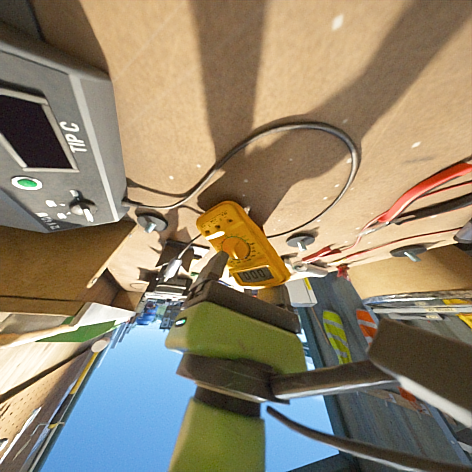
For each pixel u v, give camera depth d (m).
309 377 0.064
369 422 1.207
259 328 0.100
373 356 0.052
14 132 0.072
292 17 0.069
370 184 0.147
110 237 0.197
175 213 0.204
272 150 0.122
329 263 0.342
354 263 0.334
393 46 0.074
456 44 0.073
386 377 0.051
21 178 0.090
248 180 0.150
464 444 0.711
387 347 0.053
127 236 0.209
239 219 0.151
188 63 0.083
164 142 0.121
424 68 0.080
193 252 0.296
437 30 0.070
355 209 0.179
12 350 0.284
